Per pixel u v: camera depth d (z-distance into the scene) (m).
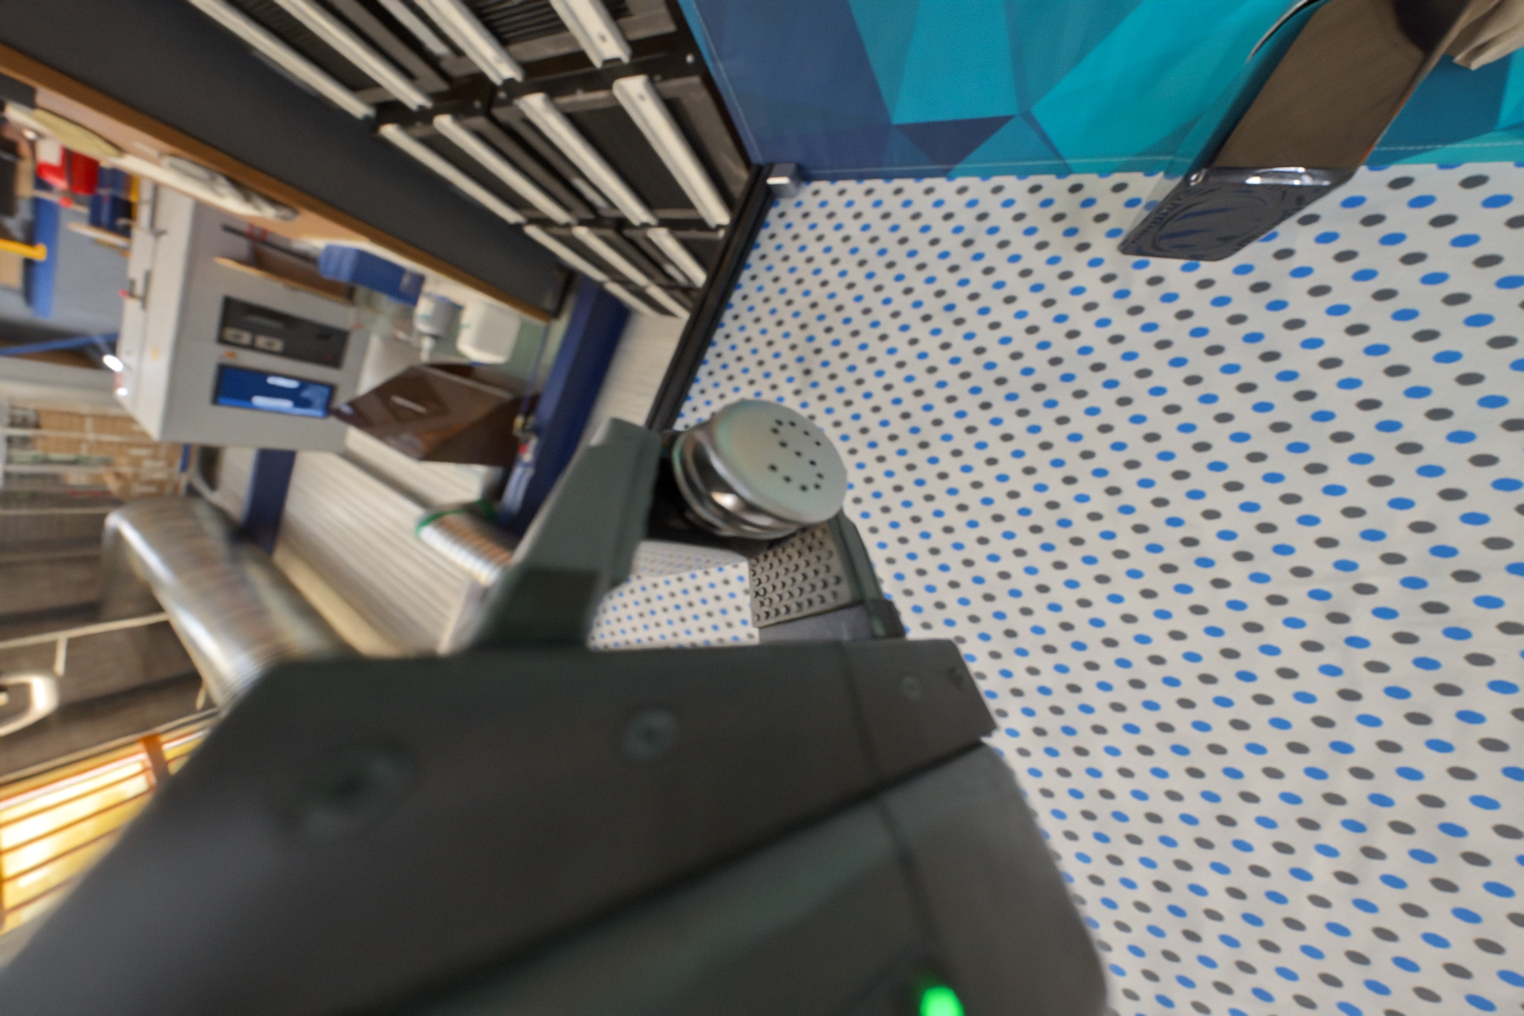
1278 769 0.169
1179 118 0.162
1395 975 0.155
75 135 0.672
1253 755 0.172
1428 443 0.153
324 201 0.779
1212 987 0.177
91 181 1.904
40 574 4.108
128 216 2.139
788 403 0.267
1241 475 0.174
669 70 0.433
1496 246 0.146
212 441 1.885
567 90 0.500
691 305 1.202
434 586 2.615
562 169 0.667
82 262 4.556
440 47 0.479
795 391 0.265
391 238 0.872
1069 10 0.139
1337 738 0.162
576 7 0.377
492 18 0.431
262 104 0.671
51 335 4.650
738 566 0.283
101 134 0.656
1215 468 0.178
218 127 0.649
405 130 0.687
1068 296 0.202
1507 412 0.145
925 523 0.230
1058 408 0.203
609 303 1.813
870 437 0.244
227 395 1.844
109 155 0.709
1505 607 0.145
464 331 1.162
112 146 0.686
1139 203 0.190
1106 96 0.162
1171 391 0.184
